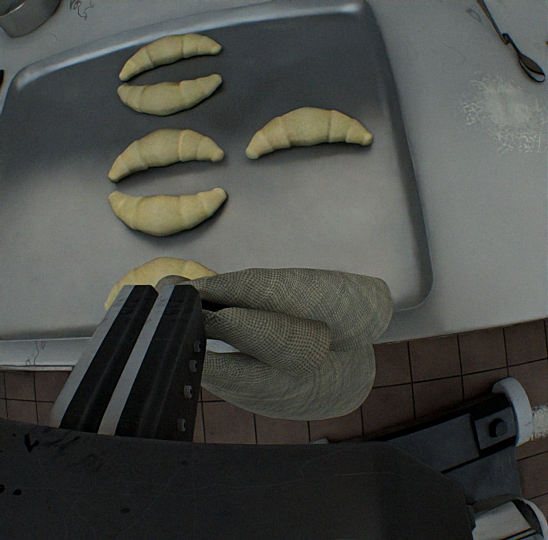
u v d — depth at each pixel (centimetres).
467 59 50.6
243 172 49.6
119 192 49.5
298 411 21.6
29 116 56.0
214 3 57.0
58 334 46.9
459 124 48.6
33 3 56.5
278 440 128.1
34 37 61.2
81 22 60.0
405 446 106.0
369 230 46.6
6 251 51.2
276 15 54.4
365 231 46.6
